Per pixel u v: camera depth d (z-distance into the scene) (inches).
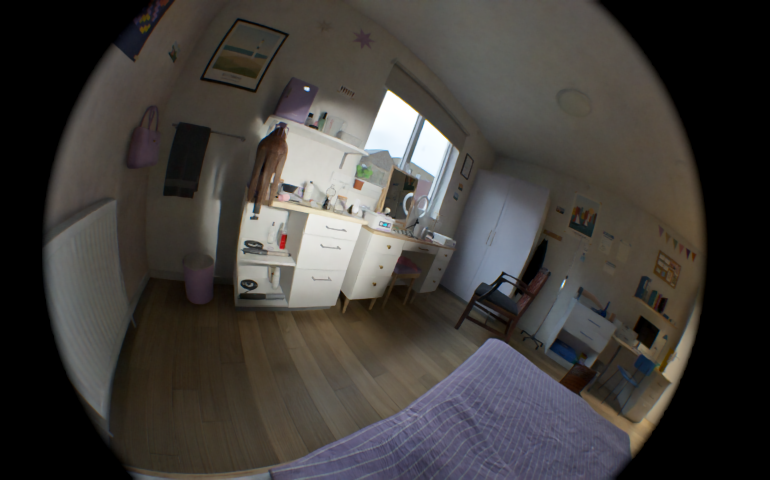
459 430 13.97
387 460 10.09
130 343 15.23
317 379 35.89
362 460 9.71
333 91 47.02
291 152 49.21
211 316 37.11
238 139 38.70
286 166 50.16
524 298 70.42
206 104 28.67
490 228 100.25
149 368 15.29
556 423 13.80
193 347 26.64
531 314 92.63
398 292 95.38
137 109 11.24
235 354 31.83
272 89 37.32
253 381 28.34
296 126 38.33
